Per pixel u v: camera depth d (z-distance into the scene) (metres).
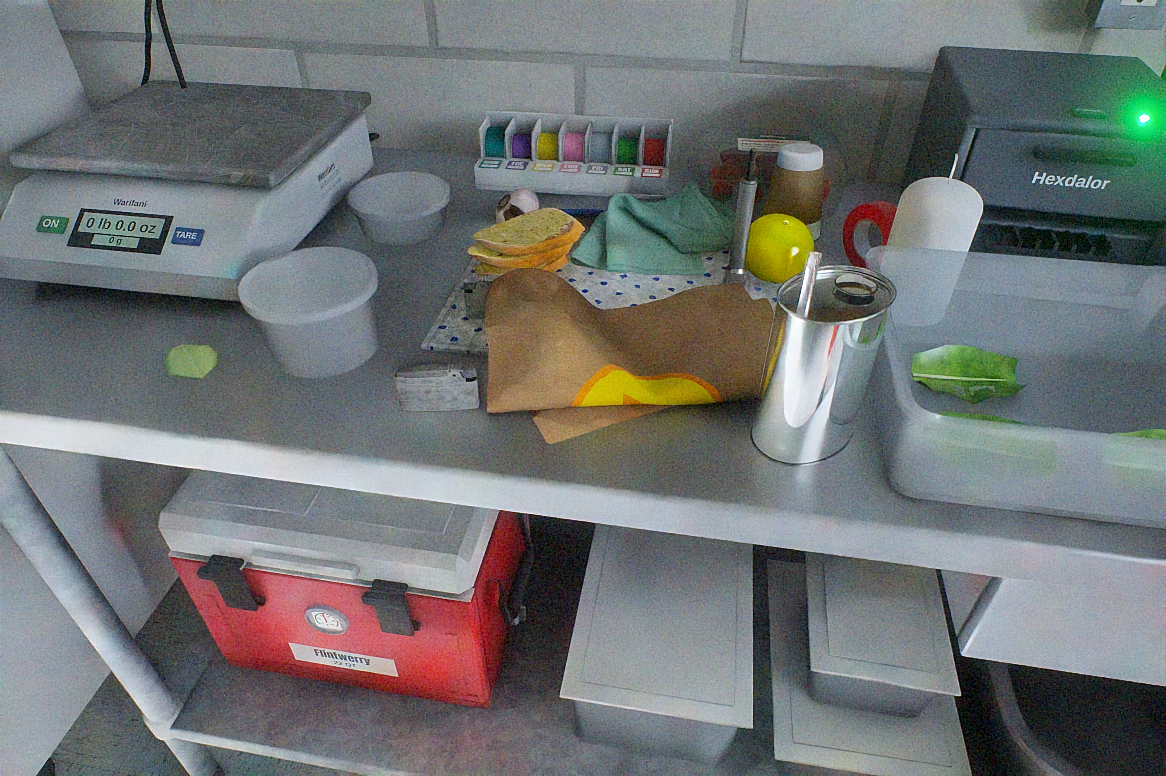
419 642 1.019
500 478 0.574
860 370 0.536
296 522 0.942
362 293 0.775
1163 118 0.651
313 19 1.029
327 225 0.892
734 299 0.717
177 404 0.639
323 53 1.058
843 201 0.937
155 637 1.484
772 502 0.551
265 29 1.050
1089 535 0.527
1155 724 1.091
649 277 0.789
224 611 1.060
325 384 0.660
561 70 1.015
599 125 0.974
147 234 0.745
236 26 1.054
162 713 1.094
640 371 0.648
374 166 1.025
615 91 1.018
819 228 0.825
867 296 0.523
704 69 0.983
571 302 0.682
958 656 1.182
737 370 0.639
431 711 1.116
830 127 1.000
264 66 1.084
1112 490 0.559
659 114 1.028
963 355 0.661
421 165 1.027
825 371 0.521
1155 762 1.051
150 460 0.636
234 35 1.063
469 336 0.708
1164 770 1.042
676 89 1.003
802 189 0.785
